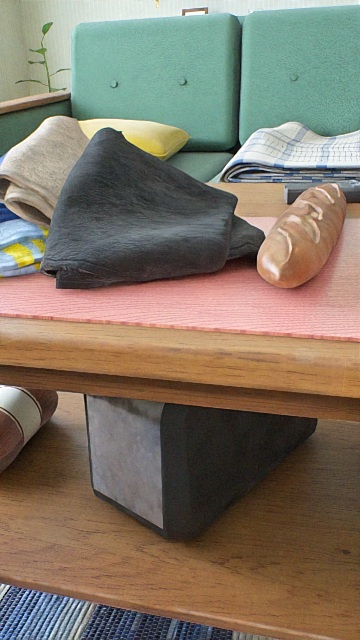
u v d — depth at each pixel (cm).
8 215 51.1
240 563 57.9
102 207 47.7
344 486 68.0
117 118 183.2
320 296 40.4
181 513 58.0
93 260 42.6
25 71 365.2
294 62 167.2
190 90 176.0
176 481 56.7
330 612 52.2
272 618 51.9
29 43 360.4
